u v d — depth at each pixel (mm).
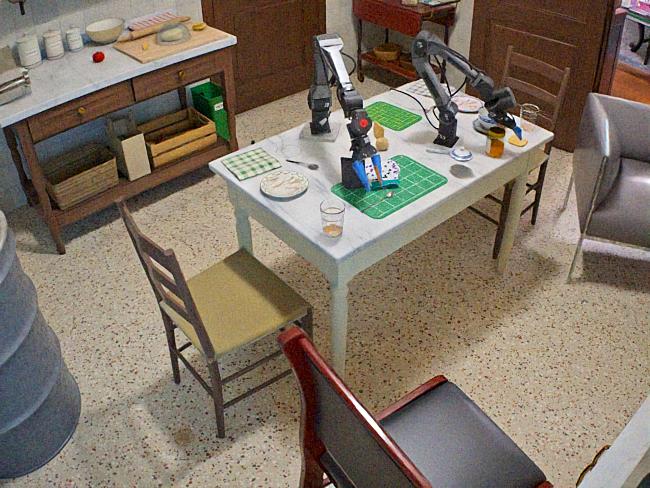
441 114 2053
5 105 2454
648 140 2573
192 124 3558
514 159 2108
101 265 2871
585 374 2248
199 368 2353
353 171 1896
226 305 1988
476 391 2221
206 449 2056
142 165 3156
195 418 2163
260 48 3931
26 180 3195
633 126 2592
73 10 2934
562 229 2999
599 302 2565
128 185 3125
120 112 3479
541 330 2452
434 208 1896
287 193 1929
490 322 2503
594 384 2205
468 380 2265
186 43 2841
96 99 2629
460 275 2744
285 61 4132
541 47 3347
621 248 2864
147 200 3306
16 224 3177
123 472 1973
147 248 1616
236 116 4090
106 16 3088
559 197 3232
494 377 2269
